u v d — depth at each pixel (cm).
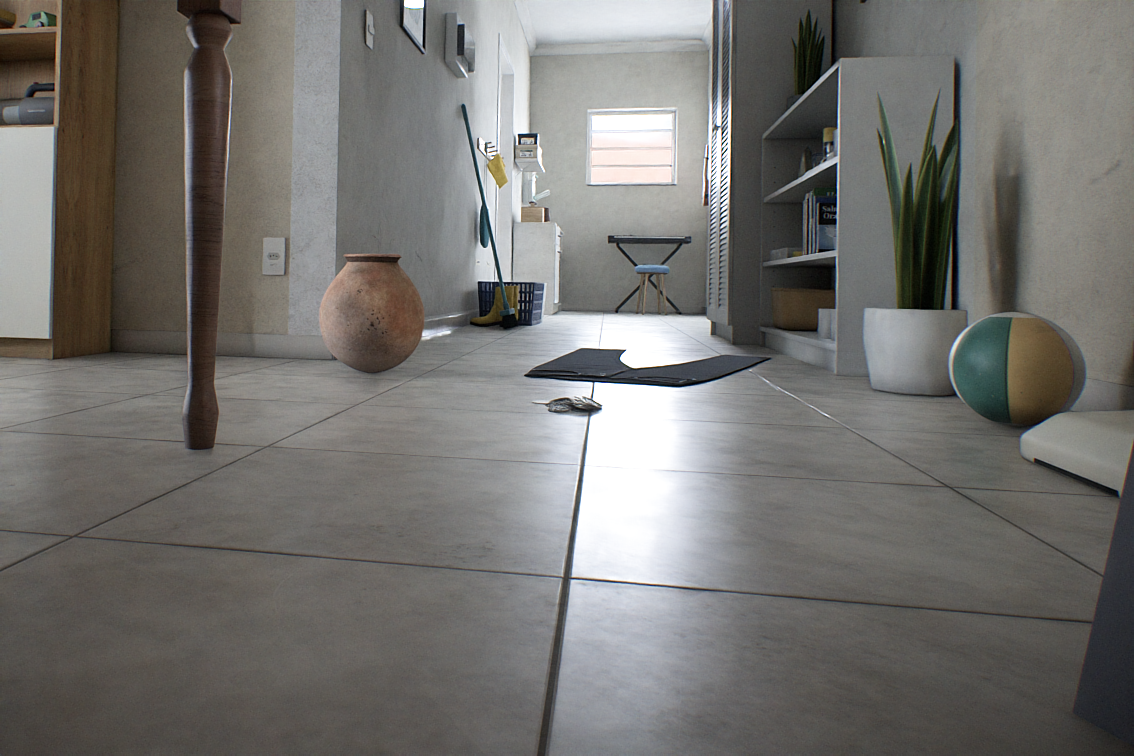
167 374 212.8
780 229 362.9
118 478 100.8
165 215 272.8
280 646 55.1
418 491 97.2
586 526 84.3
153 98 274.4
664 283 858.1
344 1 266.2
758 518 88.6
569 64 880.3
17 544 75.1
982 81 224.5
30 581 66.1
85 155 259.0
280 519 84.6
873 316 205.2
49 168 244.5
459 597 64.4
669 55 861.1
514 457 117.7
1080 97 177.5
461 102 478.4
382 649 55.0
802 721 46.8
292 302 264.0
